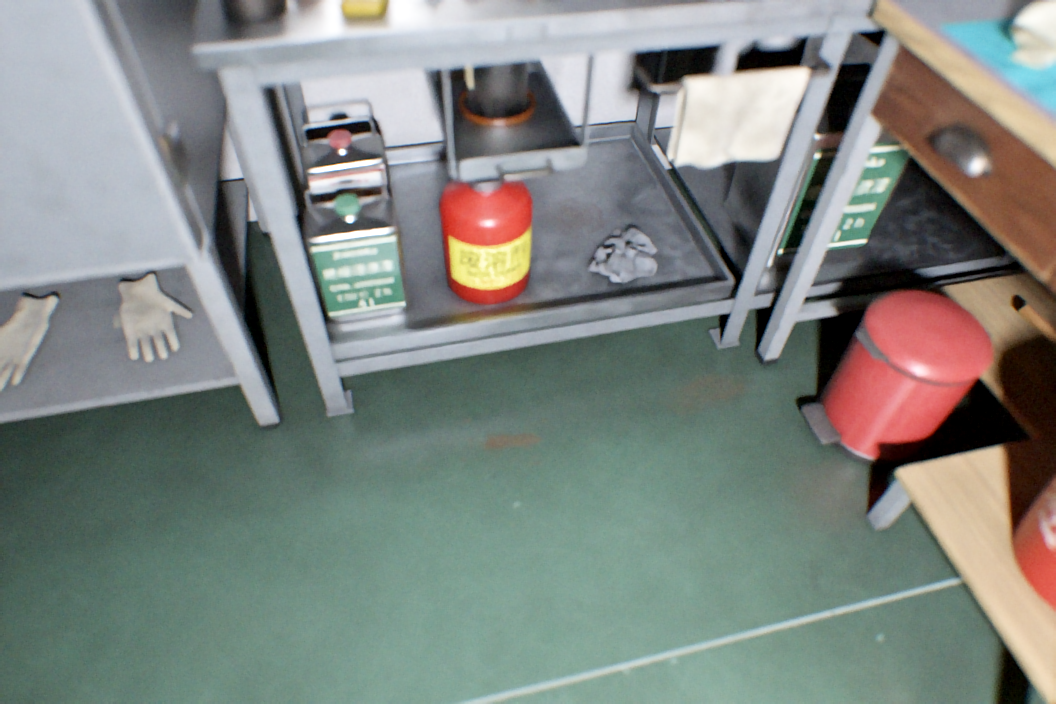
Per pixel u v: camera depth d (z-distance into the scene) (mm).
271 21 899
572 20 936
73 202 879
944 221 1687
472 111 1213
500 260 1380
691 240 1622
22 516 1293
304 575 1235
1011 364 1375
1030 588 1073
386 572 1243
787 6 994
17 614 1176
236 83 912
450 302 1471
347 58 927
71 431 1419
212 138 1174
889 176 1413
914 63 999
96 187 871
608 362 1578
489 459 1403
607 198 1719
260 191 1038
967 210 1718
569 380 1541
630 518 1325
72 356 1344
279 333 1609
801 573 1261
